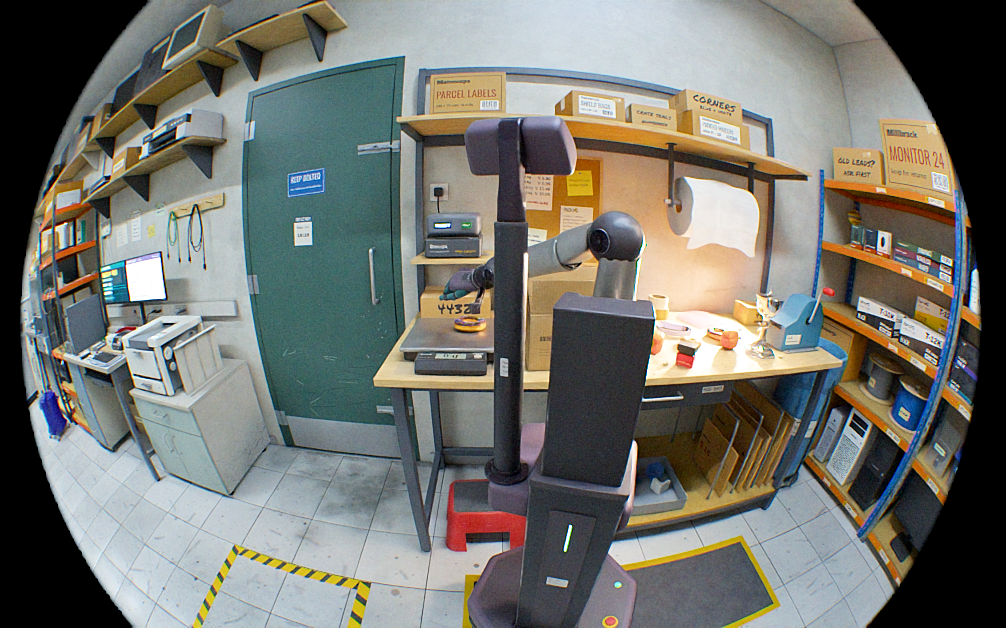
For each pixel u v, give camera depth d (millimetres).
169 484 1295
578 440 537
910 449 691
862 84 939
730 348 1176
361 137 1396
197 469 1302
